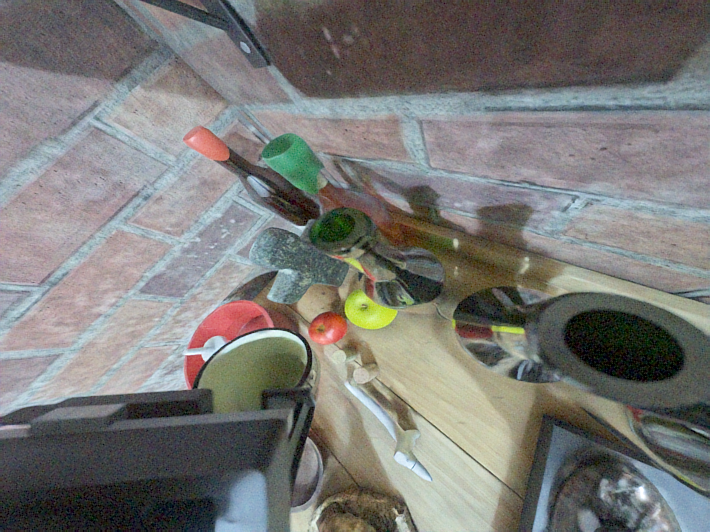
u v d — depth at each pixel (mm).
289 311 438
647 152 108
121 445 61
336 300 409
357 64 140
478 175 186
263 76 199
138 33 214
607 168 125
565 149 126
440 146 173
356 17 114
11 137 198
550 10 80
